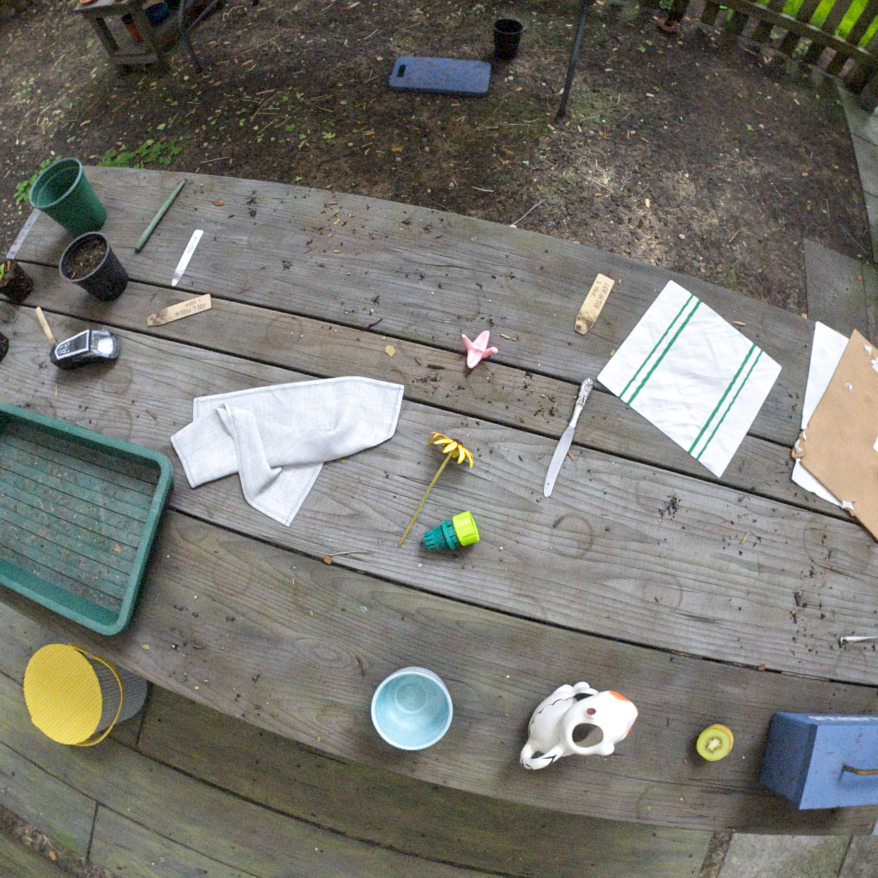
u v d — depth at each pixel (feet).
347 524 2.101
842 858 3.633
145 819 3.965
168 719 4.245
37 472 2.165
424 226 2.470
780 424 2.178
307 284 2.395
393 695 1.895
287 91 6.240
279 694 1.925
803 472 2.114
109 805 3.988
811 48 6.186
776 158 5.892
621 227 5.534
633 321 2.319
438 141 5.897
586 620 1.983
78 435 2.036
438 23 6.615
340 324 2.360
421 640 1.978
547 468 2.147
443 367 2.266
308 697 1.922
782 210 5.638
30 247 2.542
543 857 3.876
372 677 1.942
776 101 6.230
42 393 2.287
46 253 2.521
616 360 2.258
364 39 6.529
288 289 2.391
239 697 1.921
